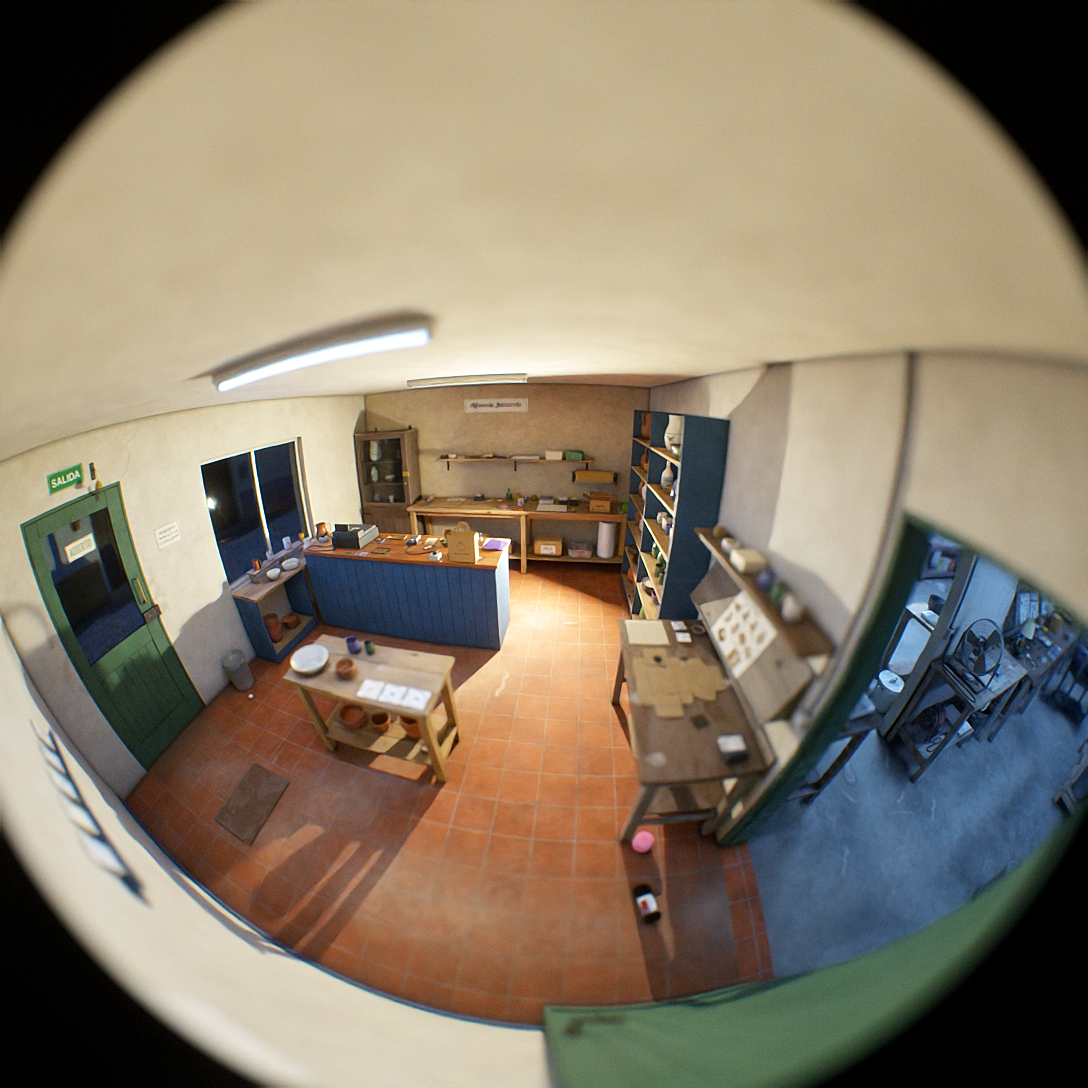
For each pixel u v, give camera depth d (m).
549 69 0.112
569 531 5.148
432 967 0.737
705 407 2.399
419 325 0.983
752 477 1.712
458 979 0.694
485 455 4.690
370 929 0.868
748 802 1.247
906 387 0.582
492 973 0.749
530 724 2.435
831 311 0.543
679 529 2.264
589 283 0.719
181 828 0.900
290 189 0.214
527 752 2.185
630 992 0.614
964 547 0.422
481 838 1.541
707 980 0.582
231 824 1.141
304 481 3.658
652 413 2.922
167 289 0.282
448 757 2.103
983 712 1.093
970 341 0.281
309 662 1.855
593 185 0.310
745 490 1.801
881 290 0.340
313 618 3.373
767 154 0.167
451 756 2.114
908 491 0.638
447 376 3.161
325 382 2.420
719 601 1.889
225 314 0.519
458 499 5.011
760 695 1.236
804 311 0.608
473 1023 0.427
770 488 1.517
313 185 0.225
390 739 1.989
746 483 1.787
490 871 1.339
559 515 4.427
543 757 2.145
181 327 0.464
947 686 1.476
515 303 0.905
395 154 0.215
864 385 0.781
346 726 1.993
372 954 0.728
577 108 0.165
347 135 0.159
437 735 2.074
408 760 1.860
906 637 2.772
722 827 1.402
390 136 0.182
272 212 0.245
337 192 0.258
